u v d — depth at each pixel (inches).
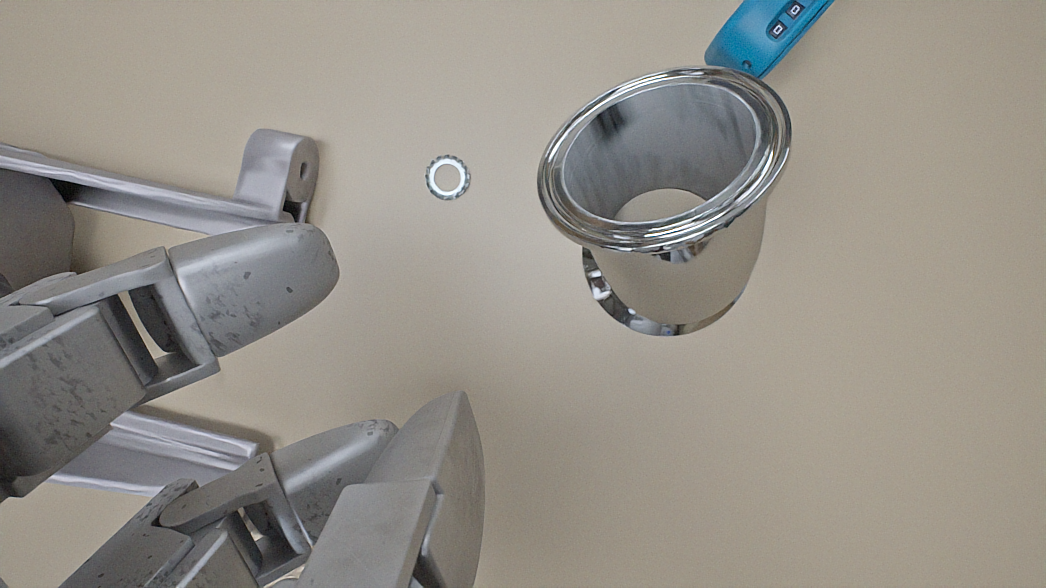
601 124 6.85
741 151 6.71
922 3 8.57
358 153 9.50
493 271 9.51
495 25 9.11
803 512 9.48
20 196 8.38
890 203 8.89
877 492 9.35
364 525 3.36
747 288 9.20
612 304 9.22
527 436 9.74
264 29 9.42
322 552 3.24
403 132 9.40
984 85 8.61
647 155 7.50
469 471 4.16
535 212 9.35
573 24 9.01
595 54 9.03
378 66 9.33
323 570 3.13
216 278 4.89
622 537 9.78
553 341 9.54
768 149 5.58
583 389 9.58
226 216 9.15
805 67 8.79
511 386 9.68
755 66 7.57
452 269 9.56
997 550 9.28
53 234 9.04
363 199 9.57
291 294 5.27
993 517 9.23
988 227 8.81
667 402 9.48
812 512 9.47
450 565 3.51
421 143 9.40
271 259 5.12
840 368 9.20
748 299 9.21
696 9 8.84
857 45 8.70
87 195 9.34
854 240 8.99
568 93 9.12
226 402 10.13
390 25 9.25
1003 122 8.64
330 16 9.31
